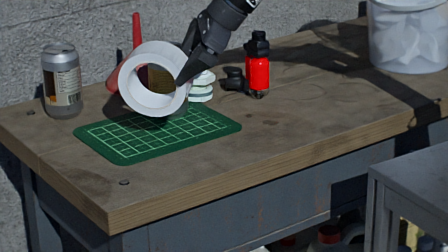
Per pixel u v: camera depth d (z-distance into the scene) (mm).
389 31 1682
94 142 1438
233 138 1447
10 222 1815
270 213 1482
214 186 1332
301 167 1426
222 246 1443
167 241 1371
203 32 1308
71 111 1525
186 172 1339
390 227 1415
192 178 1320
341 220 2080
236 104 1578
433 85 1642
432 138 1673
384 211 1388
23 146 1452
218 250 1440
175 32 1902
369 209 1414
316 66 1749
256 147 1413
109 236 1351
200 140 1435
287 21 2074
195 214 1387
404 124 1542
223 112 1547
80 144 1439
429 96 1593
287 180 1481
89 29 1778
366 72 1712
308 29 2123
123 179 1315
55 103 1515
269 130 1472
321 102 1578
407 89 1626
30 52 1719
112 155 1391
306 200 1523
